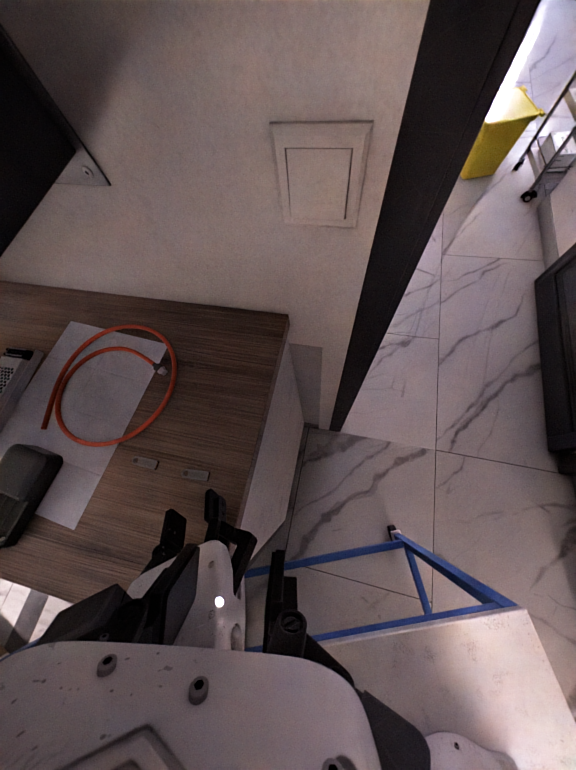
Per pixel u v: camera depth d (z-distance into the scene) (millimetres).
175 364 410
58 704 57
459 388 1260
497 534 1045
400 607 997
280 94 186
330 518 1124
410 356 1342
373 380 1318
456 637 396
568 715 358
